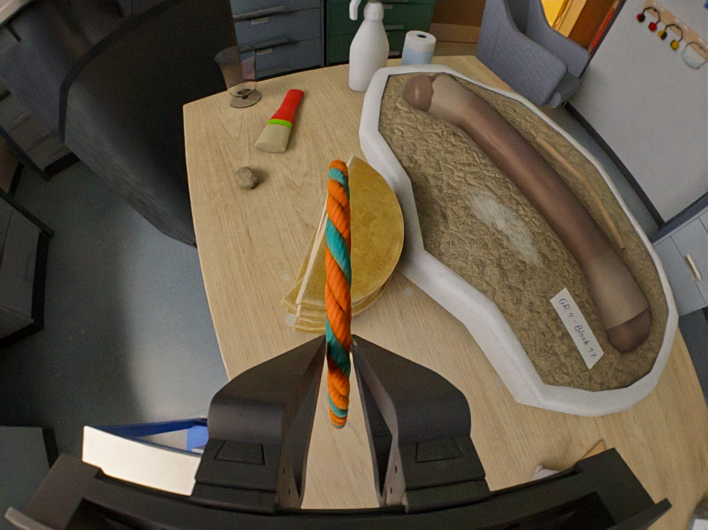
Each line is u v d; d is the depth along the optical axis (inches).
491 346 10.62
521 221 11.97
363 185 9.87
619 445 12.43
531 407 13.51
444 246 11.15
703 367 45.42
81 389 37.81
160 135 25.71
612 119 65.25
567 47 49.71
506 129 12.51
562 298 10.52
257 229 16.70
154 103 23.02
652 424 12.84
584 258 10.94
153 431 22.93
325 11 56.56
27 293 37.42
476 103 13.13
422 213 11.70
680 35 33.04
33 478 23.23
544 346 9.77
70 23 10.99
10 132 38.01
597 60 60.16
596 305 10.55
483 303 10.13
